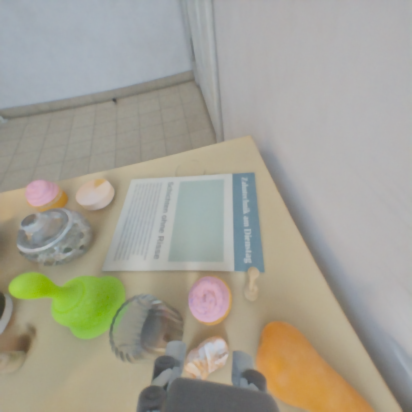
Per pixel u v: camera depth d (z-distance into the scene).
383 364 0.346
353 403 0.245
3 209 0.522
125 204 0.473
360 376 0.282
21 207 0.518
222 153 0.517
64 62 1.949
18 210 0.514
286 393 0.238
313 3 0.298
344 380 0.260
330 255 0.388
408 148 0.212
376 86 0.229
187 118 1.870
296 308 0.322
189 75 2.149
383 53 0.218
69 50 1.894
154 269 0.382
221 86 1.007
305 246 0.368
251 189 0.442
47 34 1.814
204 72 1.528
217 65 0.994
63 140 1.946
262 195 0.435
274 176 0.563
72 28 1.801
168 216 0.438
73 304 0.303
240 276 0.356
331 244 0.375
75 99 2.165
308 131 0.357
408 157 0.214
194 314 0.303
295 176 0.441
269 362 0.247
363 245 0.300
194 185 0.472
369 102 0.239
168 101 2.052
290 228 0.388
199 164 0.510
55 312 0.305
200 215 0.427
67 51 1.898
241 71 0.649
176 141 1.730
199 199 0.449
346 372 0.284
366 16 0.230
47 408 0.315
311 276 0.342
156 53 1.982
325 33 0.284
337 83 0.277
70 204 0.502
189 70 2.125
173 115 1.924
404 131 0.212
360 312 0.355
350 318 0.389
